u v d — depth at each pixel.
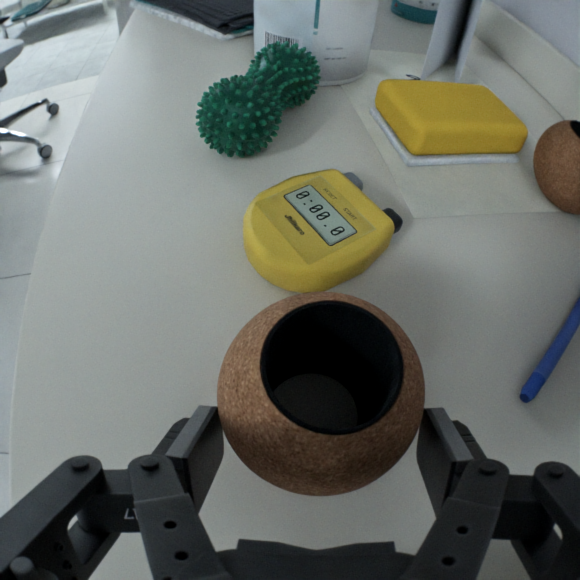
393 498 0.139
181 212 0.214
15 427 0.144
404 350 0.113
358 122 0.270
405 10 0.418
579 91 0.283
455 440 0.101
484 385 0.166
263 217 0.187
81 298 0.183
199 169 0.234
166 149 0.245
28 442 0.141
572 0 0.254
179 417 0.155
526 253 0.211
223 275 0.193
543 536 0.072
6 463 0.818
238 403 0.110
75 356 0.166
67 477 0.081
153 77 0.304
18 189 1.372
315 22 0.245
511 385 0.166
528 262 0.207
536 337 0.180
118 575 0.116
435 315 0.186
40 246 0.199
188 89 0.290
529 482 0.080
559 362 0.172
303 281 0.178
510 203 0.234
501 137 0.233
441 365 0.171
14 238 1.230
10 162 1.474
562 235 0.223
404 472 0.145
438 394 0.164
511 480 0.083
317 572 0.058
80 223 0.209
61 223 0.209
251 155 0.243
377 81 0.309
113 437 0.148
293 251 0.177
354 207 0.193
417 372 0.114
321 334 0.137
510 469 0.144
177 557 0.056
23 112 1.503
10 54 1.107
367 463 0.103
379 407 0.121
